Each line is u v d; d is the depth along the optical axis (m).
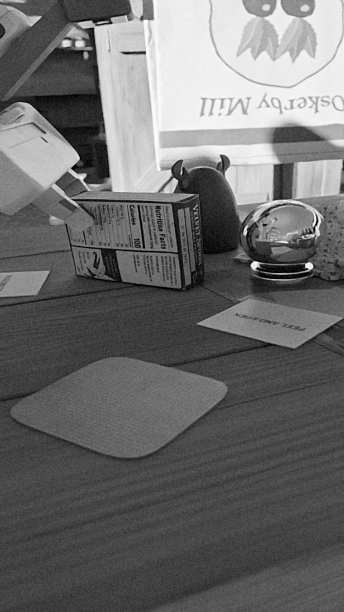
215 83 0.987
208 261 0.520
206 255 0.541
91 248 0.455
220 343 0.340
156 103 1.024
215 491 0.210
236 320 0.372
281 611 0.239
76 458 0.233
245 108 1.029
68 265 0.523
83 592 0.168
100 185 3.033
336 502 0.202
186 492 0.210
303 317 0.371
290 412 0.262
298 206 0.414
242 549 0.182
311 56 1.031
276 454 0.231
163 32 0.915
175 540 0.187
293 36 1.002
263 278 0.437
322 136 1.118
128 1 0.362
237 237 0.553
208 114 1.008
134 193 0.442
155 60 0.989
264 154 1.088
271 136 1.076
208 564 0.177
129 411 0.265
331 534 0.187
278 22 0.980
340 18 1.020
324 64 1.047
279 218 0.407
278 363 0.312
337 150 1.147
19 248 0.595
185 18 0.918
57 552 0.183
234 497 0.206
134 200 0.414
